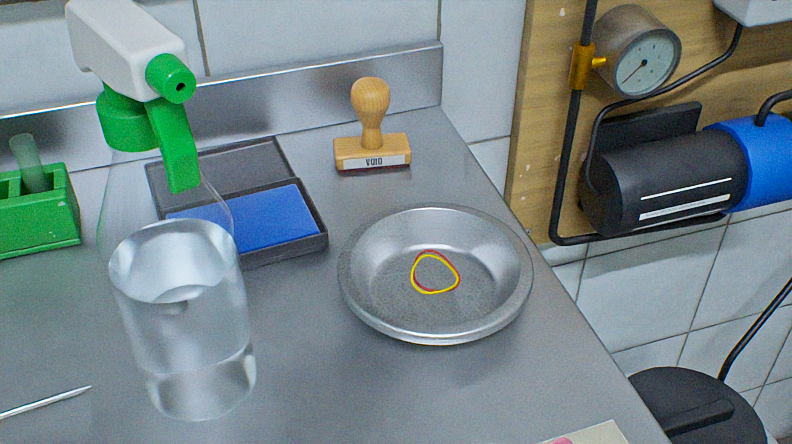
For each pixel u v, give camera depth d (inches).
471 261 22.24
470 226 22.24
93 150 25.27
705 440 35.98
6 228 21.85
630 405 18.80
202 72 25.41
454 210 22.31
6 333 20.44
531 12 27.26
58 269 22.20
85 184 25.07
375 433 18.21
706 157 30.46
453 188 24.95
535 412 18.65
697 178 30.21
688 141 30.93
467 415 18.58
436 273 21.89
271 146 26.42
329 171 25.60
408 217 22.34
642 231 33.58
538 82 29.05
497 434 18.20
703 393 37.94
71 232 22.60
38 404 18.32
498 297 21.07
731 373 49.37
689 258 40.27
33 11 22.59
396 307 20.93
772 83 33.02
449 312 20.80
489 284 21.57
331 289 21.64
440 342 18.96
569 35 28.16
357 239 21.38
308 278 21.96
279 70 25.67
